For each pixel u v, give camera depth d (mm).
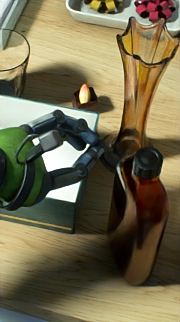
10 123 1126
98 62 1231
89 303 989
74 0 1293
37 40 1251
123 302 993
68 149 1123
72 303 988
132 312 985
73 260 1024
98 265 1022
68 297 992
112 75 1217
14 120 1119
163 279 1015
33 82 1198
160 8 1285
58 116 922
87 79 1209
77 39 1258
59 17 1285
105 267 1021
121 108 1179
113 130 1154
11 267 1012
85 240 1042
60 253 1029
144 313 986
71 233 1043
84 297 993
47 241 1038
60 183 907
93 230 1052
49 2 1304
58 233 1046
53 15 1286
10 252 1025
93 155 953
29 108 1091
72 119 935
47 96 1184
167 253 1039
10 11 1286
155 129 1160
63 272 1012
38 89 1191
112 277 1013
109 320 977
